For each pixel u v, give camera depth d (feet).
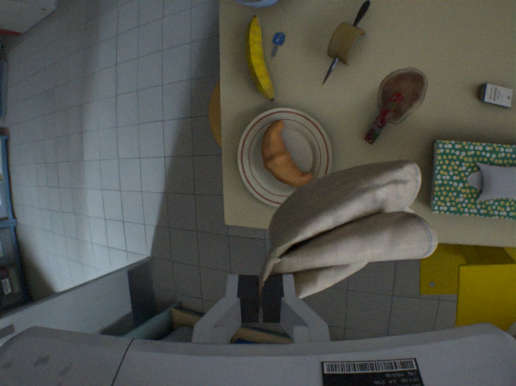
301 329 0.380
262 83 1.925
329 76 1.832
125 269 5.486
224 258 5.363
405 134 1.689
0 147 8.533
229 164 2.229
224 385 0.287
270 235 1.210
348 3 1.701
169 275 6.028
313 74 1.873
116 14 5.791
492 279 1.572
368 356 0.311
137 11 5.517
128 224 6.358
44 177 7.822
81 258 7.447
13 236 9.033
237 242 5.197
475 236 1.581
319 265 0.527
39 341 0.314
